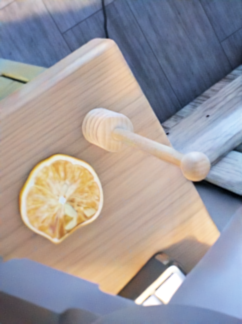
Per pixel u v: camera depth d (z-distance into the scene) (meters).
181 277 0.354
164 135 0.365
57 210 0.335
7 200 0.324
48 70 0.346
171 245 0.377
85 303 0.122
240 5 1.407
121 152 0.352
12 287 0.121
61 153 0.335
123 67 0.346
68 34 1.224
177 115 1.327
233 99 1.193
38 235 0.335
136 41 1.296
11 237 0.328
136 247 0.365
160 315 0.085
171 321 0.082
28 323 0.116
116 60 0.343
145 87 1.320
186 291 0.107
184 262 0.383
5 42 1.166
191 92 1.376
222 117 1.147
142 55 1.307
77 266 0.349
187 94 1.372
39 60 1.203
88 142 0.342
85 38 1.242
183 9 1.338
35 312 0.115
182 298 0.105
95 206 0.345
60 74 0.331
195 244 0.385
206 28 1.372
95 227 0.351
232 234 0.121
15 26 1.171
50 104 0.329
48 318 0.115
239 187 0.958
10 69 0.506
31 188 0.326
